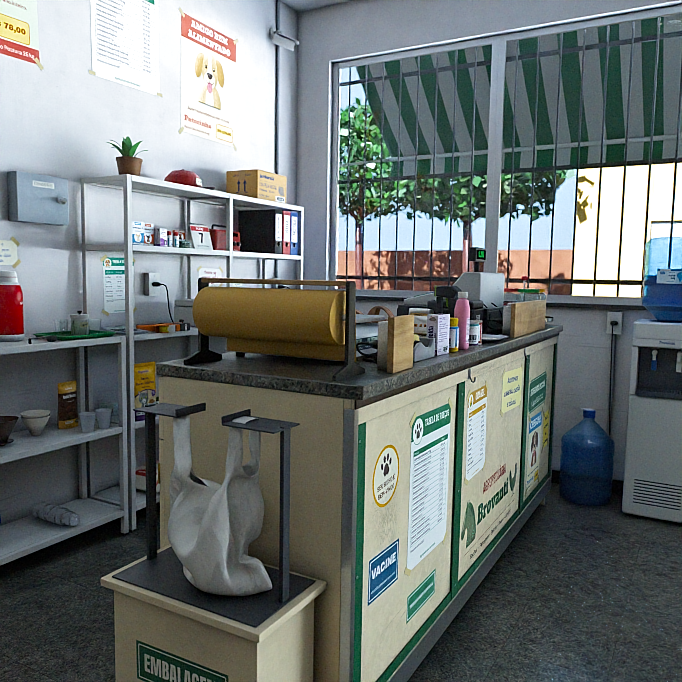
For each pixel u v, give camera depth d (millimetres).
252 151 4003
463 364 1917
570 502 3409
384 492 1548
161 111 3327
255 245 3822
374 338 1809
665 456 3107
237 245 3638
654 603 2356
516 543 2869
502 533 2545
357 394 1357
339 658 1436
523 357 2691
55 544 2774
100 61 2979
